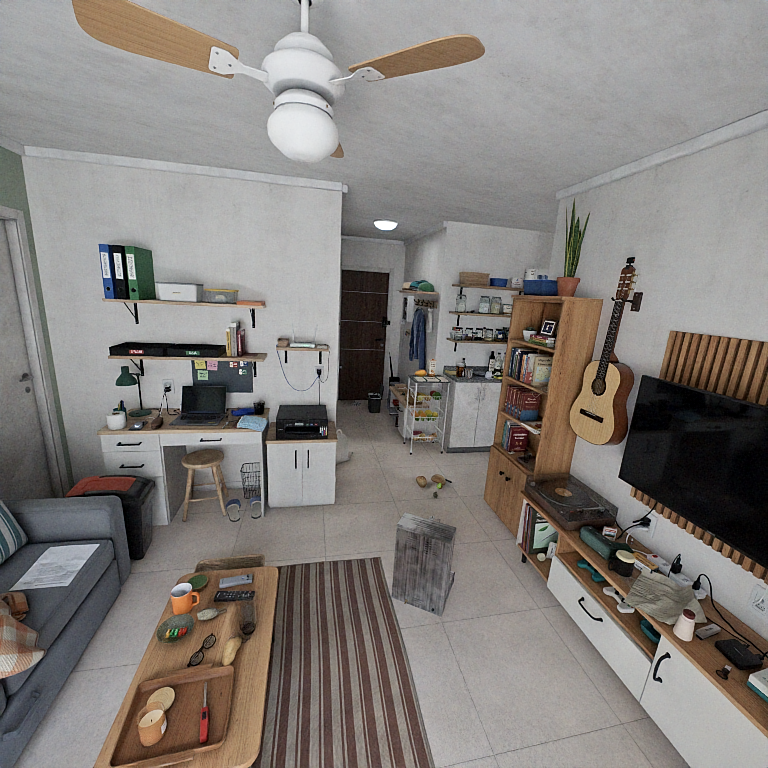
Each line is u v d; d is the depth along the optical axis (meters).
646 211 1.953
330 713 1.526
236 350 2.739
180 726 1.098
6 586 1.524
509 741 1.470
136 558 2.298
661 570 1.747
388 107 1.589
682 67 1.192
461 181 2.541
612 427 1.979
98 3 0.714
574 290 2.308
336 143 1.010
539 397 2.696
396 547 2.042
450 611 2.078
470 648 1.862
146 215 2.559
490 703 1.608
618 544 1.885
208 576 1.685
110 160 2.401
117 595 1.911
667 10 0.967
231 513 2.824
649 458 1.734
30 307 2.435
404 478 3.564
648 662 1.499
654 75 1.245
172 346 2.676
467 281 3.868
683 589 1.621
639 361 1.993
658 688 1.453
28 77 1.492
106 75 1.453
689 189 1.726
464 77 1.336
